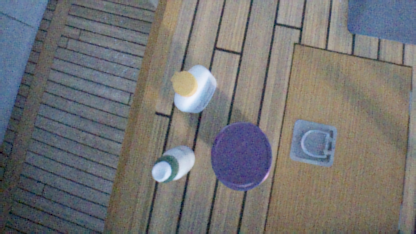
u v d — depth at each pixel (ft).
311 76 1.805
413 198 1.584
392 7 1.922
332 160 1.657
